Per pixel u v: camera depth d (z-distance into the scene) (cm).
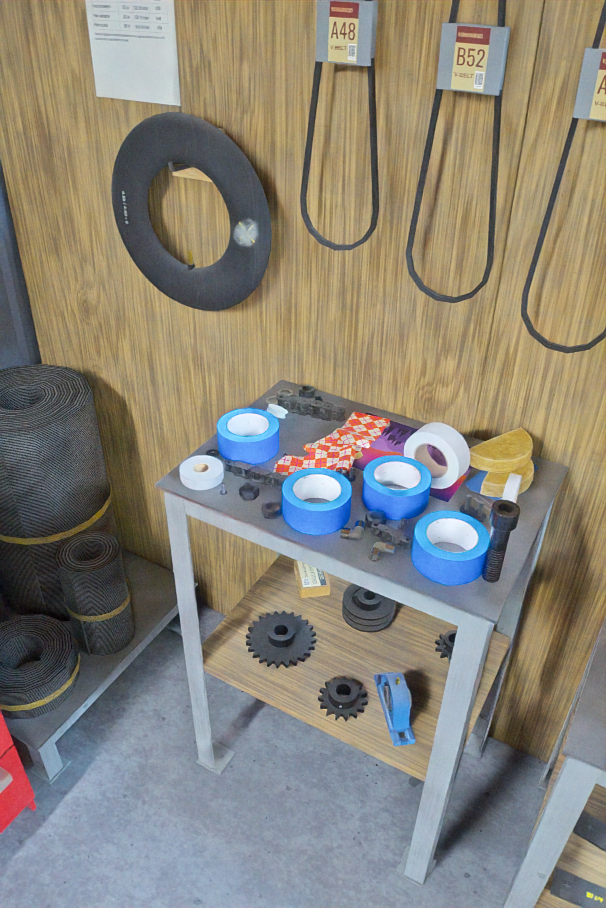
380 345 143.1
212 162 132.9
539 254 113.2
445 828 166.4
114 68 141.0
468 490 128.0
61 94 151.1
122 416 195.5
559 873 128.8
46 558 181.3
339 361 150.1
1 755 148.3
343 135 125.1
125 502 215.5
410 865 153.6
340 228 134.5
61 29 142.7
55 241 174.6
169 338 171.6
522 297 117.5
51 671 169.7
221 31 126.3
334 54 112.4
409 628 164.2
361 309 141.2
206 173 135.2
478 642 109.0
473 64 103.2
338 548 115.5
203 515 127.4
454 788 174.7
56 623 181.7
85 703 177.5
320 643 160.4
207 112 136.0
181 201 149.7
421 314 135.2
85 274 175.1
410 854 151.2
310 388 153.1
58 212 169.1
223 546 202.0
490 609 105.4
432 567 108.7
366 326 142.5
